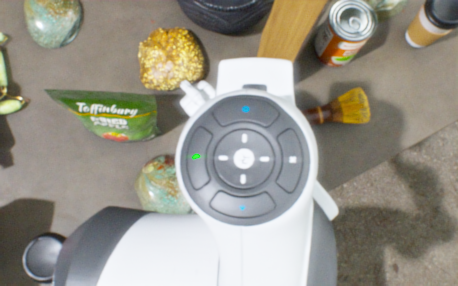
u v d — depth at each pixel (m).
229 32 0.747
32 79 0.754
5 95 0.744
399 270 1.651
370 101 0.781
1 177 0.713
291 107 0.249
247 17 0.716
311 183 0.233
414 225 1.694
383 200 1.709
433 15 0.709
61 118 0.741
